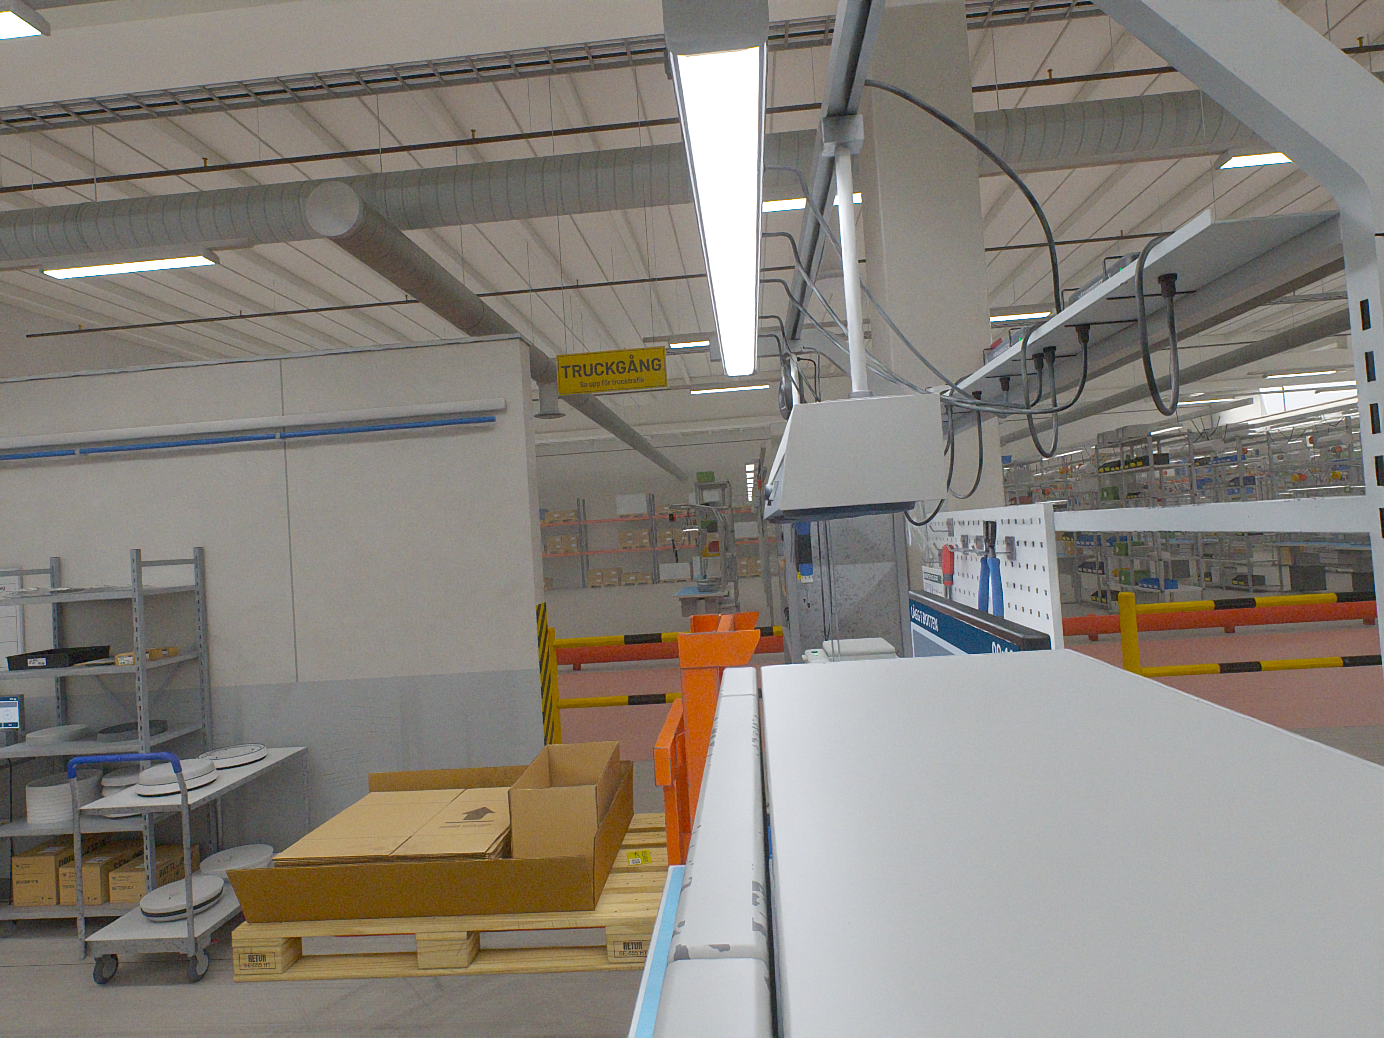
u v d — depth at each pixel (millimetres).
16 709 4457
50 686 4644
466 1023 3111
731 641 2316
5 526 4688
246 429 4572
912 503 899
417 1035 3055
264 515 4580
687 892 181
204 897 3740
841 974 143
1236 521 780
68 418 4678
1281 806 207
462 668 4476
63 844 4309
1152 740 271
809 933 159
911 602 1261
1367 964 136
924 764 262
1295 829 192
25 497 4684
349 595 4533
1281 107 575
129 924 3685
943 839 200
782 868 190
